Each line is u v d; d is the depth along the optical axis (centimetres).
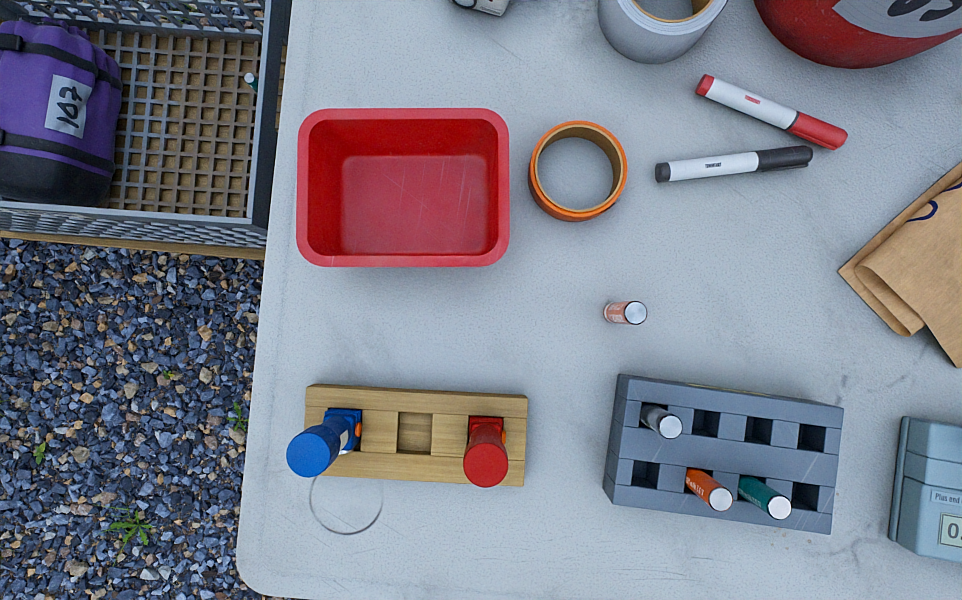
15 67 74.0
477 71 44.2
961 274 41.6
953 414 43.0
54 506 116.5
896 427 43.0
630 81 44.1
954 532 39.7
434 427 41.0
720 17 44.3
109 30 88.3
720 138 43.9
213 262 118.4
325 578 42.7
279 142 44.1
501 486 42.8
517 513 42.8
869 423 43.0
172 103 87.7
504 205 36.7
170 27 85.7
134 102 88.0
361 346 43.3
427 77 44.1
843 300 43.4
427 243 43.2
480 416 41.3
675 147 43.9
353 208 43.3
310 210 37.1
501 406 41.0
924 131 43.9
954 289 41.6
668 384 39.6
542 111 44.0
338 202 42.8
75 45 77.9
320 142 38.8
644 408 39.7
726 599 42.5
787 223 43.6
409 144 41.5
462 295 43.4
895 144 43.9
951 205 41.6
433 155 43.3
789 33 42.3
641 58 43.4
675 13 44.3
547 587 42.5
